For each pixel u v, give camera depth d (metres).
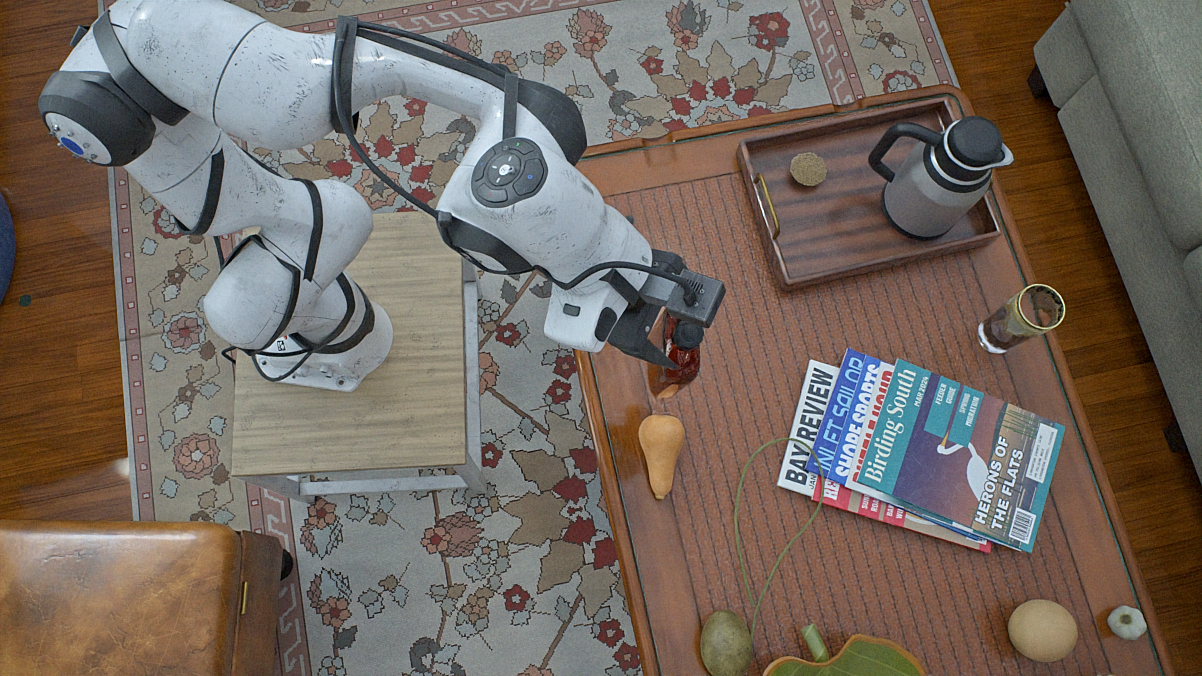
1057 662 1.287
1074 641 1.212
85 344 1.906
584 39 2.138
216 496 1.819
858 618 1.298
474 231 0.801
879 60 2.143
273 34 0.797
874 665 1.246
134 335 1.908
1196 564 1.836
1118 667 1.284
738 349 1.406
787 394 1.388
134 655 1.320
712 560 1.316
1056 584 1.318
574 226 0.760
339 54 0.792
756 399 1.385
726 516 1.334
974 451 1.334
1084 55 1.869
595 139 2.064
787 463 1.342
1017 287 1.444
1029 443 1.340
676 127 2.078
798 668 1.231
